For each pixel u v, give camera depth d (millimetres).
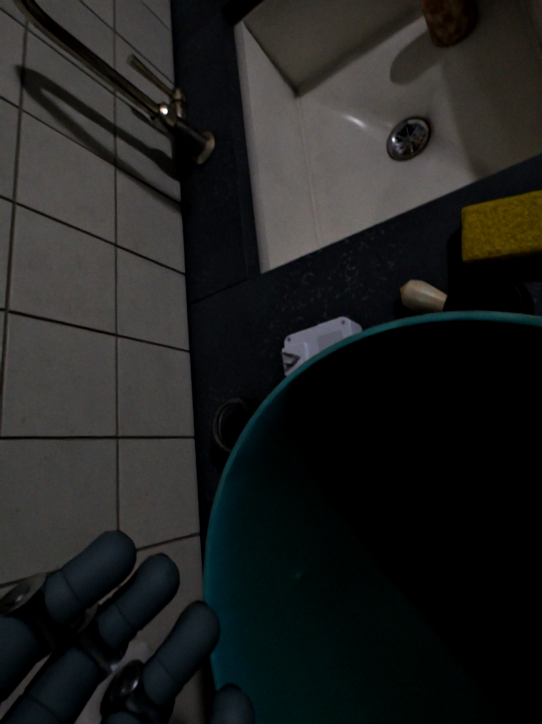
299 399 281
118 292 569
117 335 554
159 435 566
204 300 658
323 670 307
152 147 699
